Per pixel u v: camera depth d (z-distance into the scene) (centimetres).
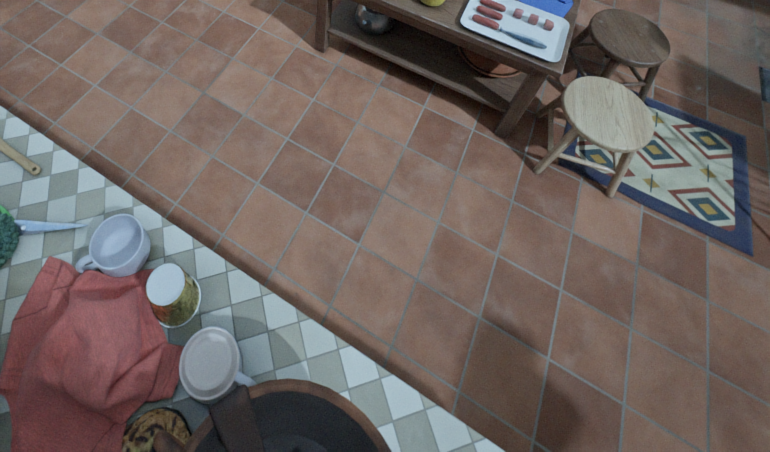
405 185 171.9
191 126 186.0
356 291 148.6
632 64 175.2
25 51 208.9
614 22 187.9
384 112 192.2
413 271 152.8
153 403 69.5
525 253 157.3
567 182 174.1
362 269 152.9
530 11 165.2
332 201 167.4
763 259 157.7
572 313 145.9
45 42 212.5
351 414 56.1
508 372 135.6
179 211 163.9
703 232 162.8
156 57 208.3
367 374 72.4
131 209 88.2
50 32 216.5
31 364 67.5
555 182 174.0
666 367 137.3
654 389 133.8
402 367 135.8
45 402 66.6
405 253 156.4
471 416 128.9
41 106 190.5
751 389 134.3
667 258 157.2
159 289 71.5
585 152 182.0
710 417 129.9
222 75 202.6
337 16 208.4
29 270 80.9
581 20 229.1
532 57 152.5
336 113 191.4
